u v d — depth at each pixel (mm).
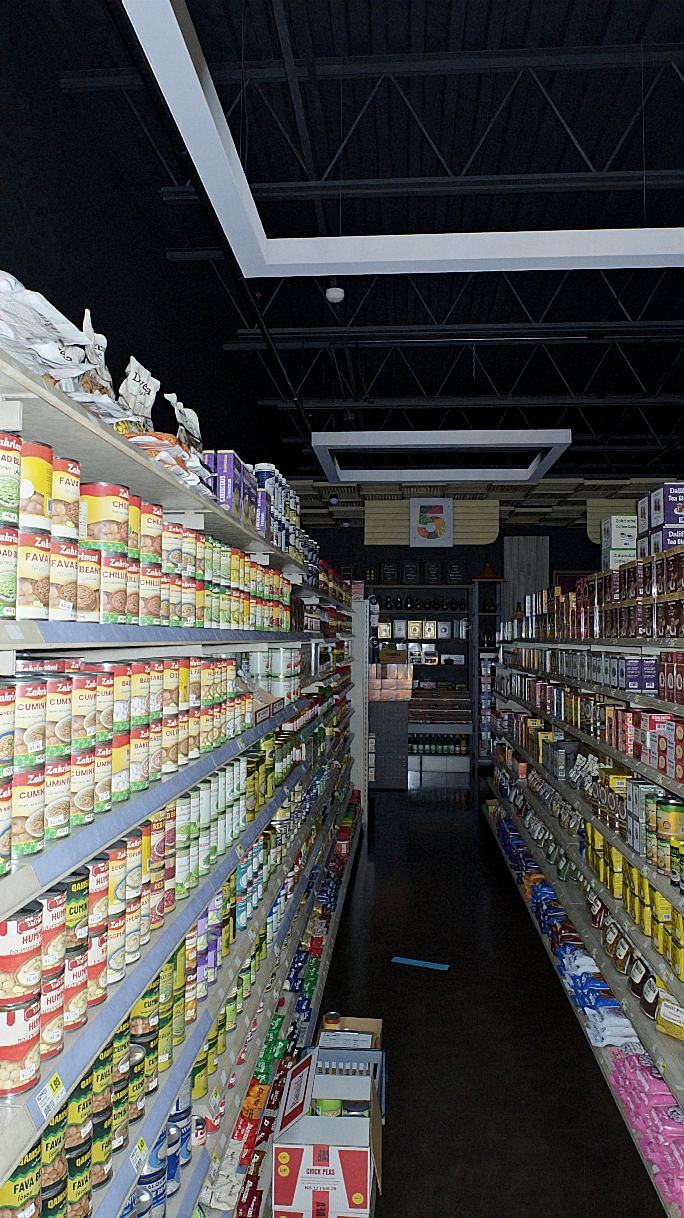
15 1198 976
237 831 2230
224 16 3008
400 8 3011
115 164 3970
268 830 2886
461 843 7100
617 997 3117
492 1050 3518
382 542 9248
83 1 2983
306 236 4683
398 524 9242
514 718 6276
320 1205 2247
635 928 2939
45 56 3204
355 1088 2546
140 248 4386
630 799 3037
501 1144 2856
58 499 1099
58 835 1073
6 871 912
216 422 6188
